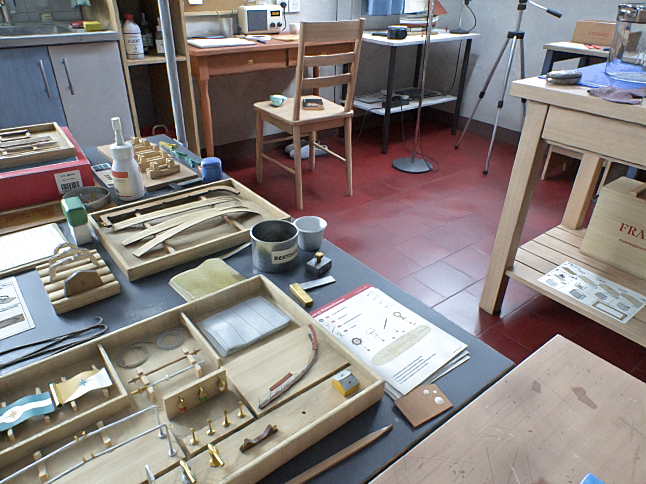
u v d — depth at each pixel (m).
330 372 0.429
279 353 0.449
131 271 0.562
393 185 2.737
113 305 0.527
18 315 0.508
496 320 1.693
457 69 3.582
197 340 0.468
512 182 1.488
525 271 1.613
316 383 0.422
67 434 0.374
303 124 2.258
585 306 1.450
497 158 3.167
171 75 0.968
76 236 0.628
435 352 0.467
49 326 0.494
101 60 1.880
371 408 0.410
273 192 2.621
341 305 0.530
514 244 1.579
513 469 0.340
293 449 0.360
